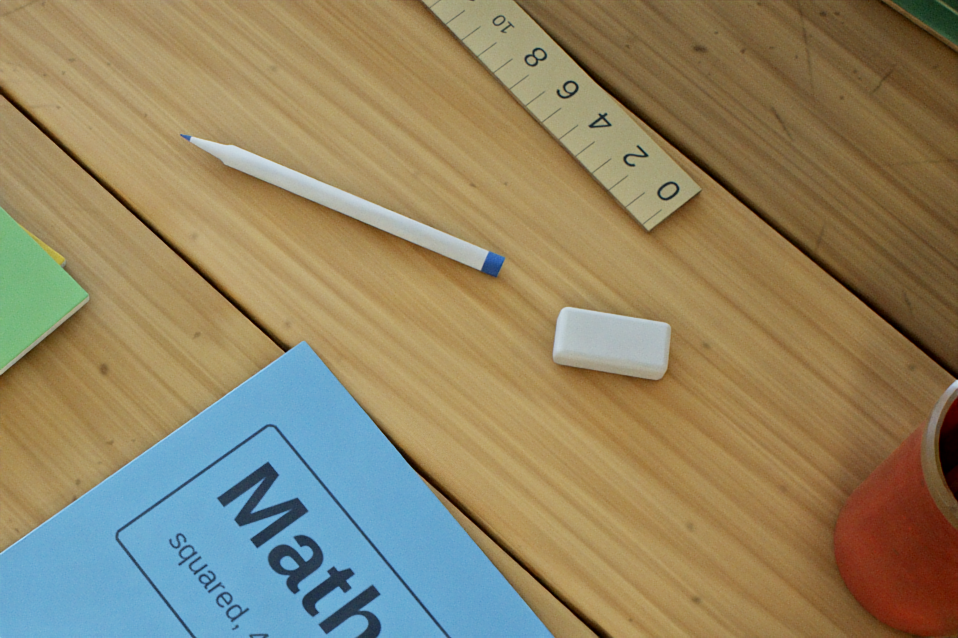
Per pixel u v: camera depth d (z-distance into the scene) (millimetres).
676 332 763
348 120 793
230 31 807
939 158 787
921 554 668
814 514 739
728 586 731
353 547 731
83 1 812
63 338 764
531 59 798
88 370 760
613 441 749
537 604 729
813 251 775
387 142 790
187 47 804
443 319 765
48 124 794
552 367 759
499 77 796
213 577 728
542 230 777
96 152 789
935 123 792
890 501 676
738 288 769
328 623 722
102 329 765
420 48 804
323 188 775
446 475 745
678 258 773
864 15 808
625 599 729
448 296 768
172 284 771
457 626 721
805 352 760
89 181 786
